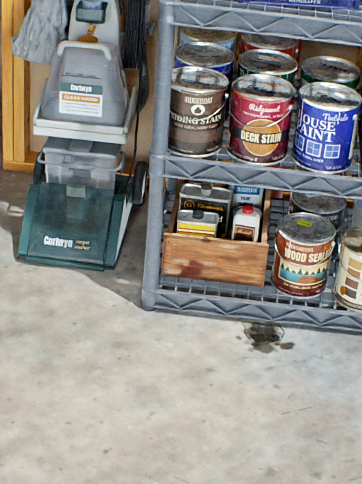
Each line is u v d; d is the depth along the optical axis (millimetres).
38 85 3703
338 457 2691
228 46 3126
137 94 3681
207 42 3078
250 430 2759
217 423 2774
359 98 2847
